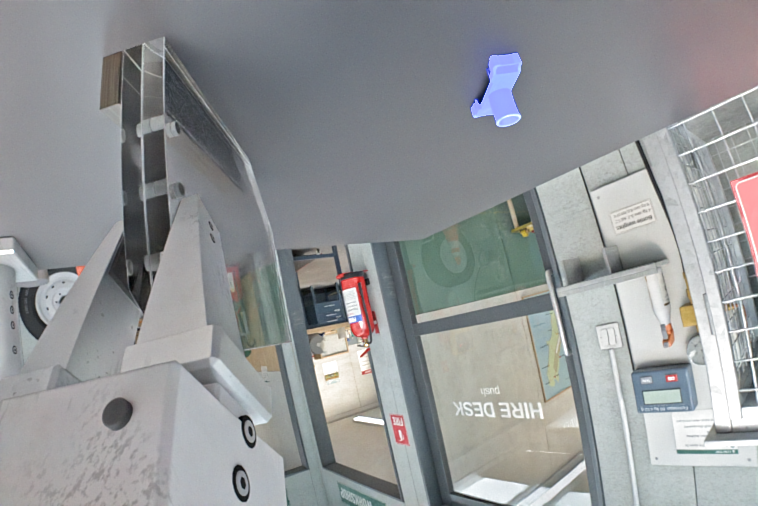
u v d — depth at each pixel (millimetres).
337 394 7603
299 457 3919
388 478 3968
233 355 91
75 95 162
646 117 352
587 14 188
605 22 196
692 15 191
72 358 95
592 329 1313
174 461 57
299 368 3562
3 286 297
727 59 248
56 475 54
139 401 63
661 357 1093
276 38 171
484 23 188
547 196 1425
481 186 487
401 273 2345
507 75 226
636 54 234
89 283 118
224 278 136
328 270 6059
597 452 1304
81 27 126
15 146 179
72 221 297
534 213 1565
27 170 205
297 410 3550
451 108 276
